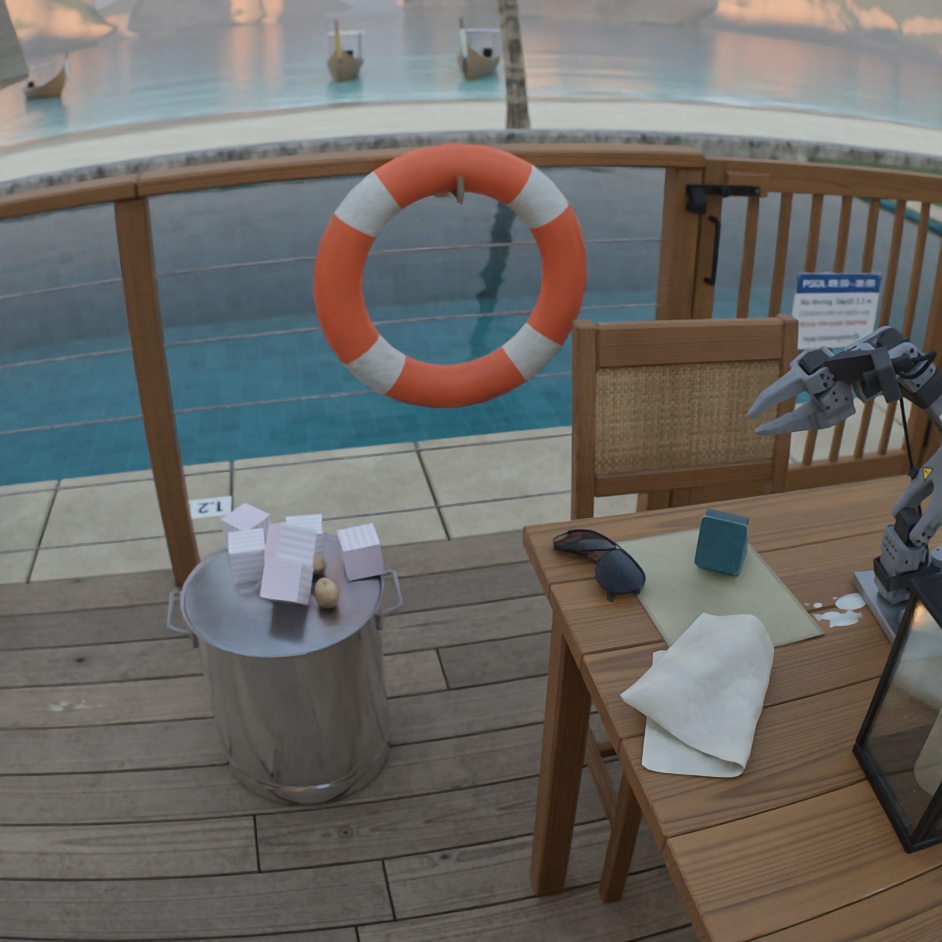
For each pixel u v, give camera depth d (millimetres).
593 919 1367
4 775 1585
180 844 1485
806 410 790
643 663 887
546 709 1225
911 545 861
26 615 2058
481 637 2056
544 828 1307
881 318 2331
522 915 1380
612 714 823
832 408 766
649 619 950
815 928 587
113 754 1674
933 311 2365
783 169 2029
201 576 1574
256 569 1552
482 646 2028
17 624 2023
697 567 1027
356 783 1615
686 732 777
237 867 1450
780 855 659
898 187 2120
